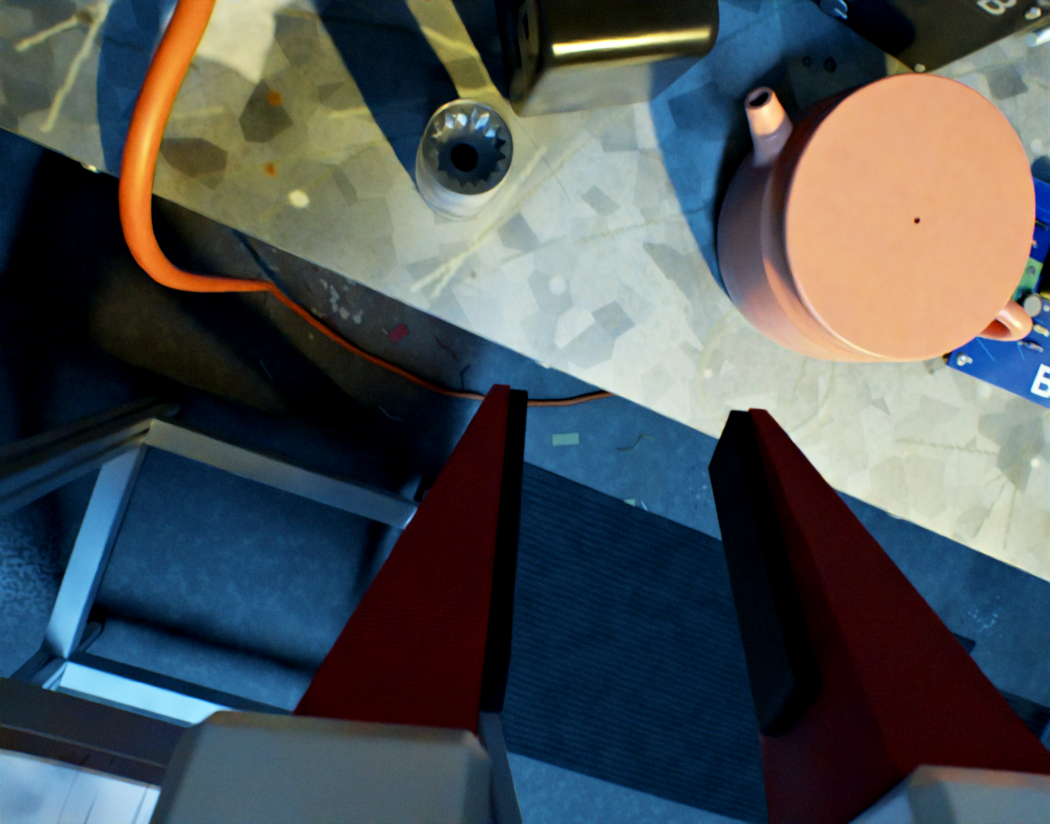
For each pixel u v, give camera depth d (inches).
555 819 49.29
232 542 42.98
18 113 9.26
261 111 9.74
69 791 12.47
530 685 47.36
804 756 2.27
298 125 9.84
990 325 10.47
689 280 11.08
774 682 2.37
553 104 9.48
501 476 2.56
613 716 48.76
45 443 26.78
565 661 47.59
